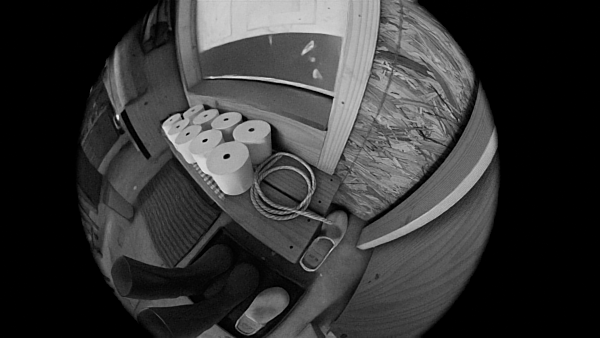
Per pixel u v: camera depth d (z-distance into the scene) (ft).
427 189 0.604
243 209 1.139
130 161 2.213
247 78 1.604
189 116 1.642
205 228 1.481
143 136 1.713
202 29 1.081
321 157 1.306
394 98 0.604
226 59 1.484
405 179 0.901
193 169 1.392
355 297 0.844
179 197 1.727
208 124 1.526
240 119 1.462
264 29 0.924
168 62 1.348
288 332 0.723
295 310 0.946
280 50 1.083
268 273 1.235
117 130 3.292
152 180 1.859
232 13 0.777
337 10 0.477
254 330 0.682
